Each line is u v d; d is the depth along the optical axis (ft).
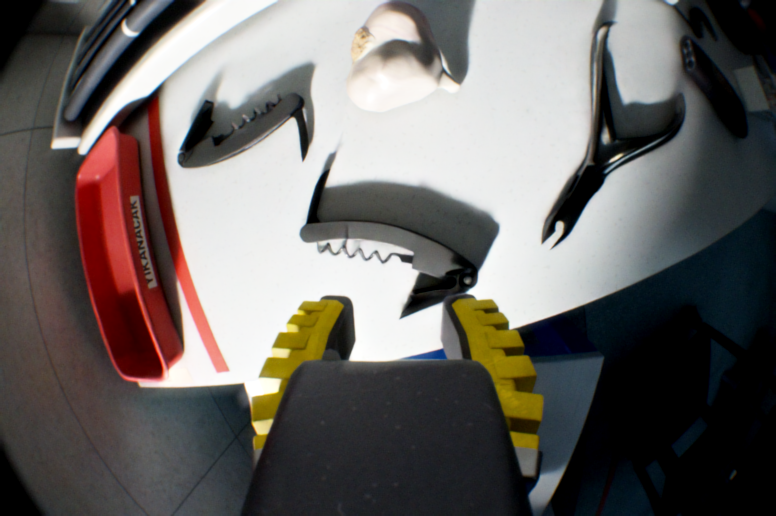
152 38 0.470
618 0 0.450
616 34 0.488
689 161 0.517
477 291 0.652
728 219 0.508
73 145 0.532
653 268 0.586
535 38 0.535
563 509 4.162
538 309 0.642
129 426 0.862
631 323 3.434
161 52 0.487
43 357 0.458
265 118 0.611
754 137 0.382
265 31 0.602
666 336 3.373
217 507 1.112
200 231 0.713
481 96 0.582
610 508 4.094
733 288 2.975
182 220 0.716
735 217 0.498
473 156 0.607
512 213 0.616
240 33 0.608
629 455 3.549
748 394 1.173
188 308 0.759
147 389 1.088
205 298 0.744
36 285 0.511
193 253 0.727
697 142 0.497
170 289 0.761
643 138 0.507
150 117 0.679
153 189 0.716
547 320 1.288
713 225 0.528
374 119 0.617
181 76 0.647
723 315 3.098
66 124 0.448
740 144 0.432
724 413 1.336
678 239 0.561
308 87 0.620
